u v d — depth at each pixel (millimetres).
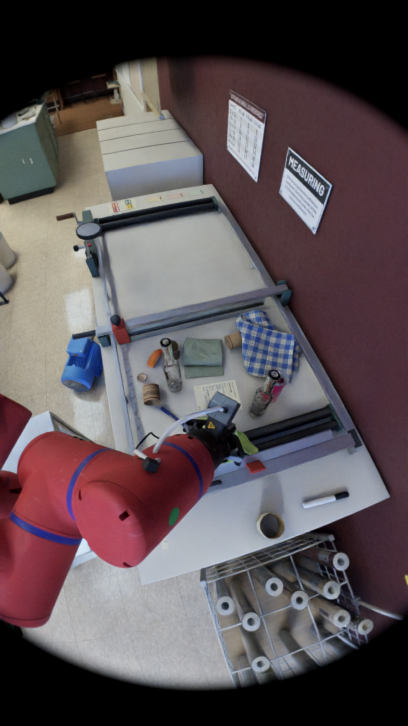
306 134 672
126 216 1318
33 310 2252
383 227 549
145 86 1549
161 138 1646
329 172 647
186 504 321
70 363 1787
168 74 1633
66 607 1291
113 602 1313
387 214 528
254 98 831
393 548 760
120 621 1268
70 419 1798
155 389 855
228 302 980
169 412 857
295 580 1277
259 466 695
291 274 986
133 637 1231
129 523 250
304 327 998
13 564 278
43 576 288
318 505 732
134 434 835
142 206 1403
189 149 1549
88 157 3632
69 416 1808
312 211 757
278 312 1050
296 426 811
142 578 656
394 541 751
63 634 1219
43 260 2553
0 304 2291
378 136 468
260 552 1346
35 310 2251
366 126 483
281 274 1058
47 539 301
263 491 754
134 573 1383
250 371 912
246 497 748
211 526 714
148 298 1092
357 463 782
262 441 820
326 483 759
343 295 747
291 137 736
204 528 712
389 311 604
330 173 645
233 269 1163
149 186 1587
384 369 667
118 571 1387
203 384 911
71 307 2255
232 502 742
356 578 1021
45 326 2167
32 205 3058
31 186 2999
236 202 1272
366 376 741
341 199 641
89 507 273
